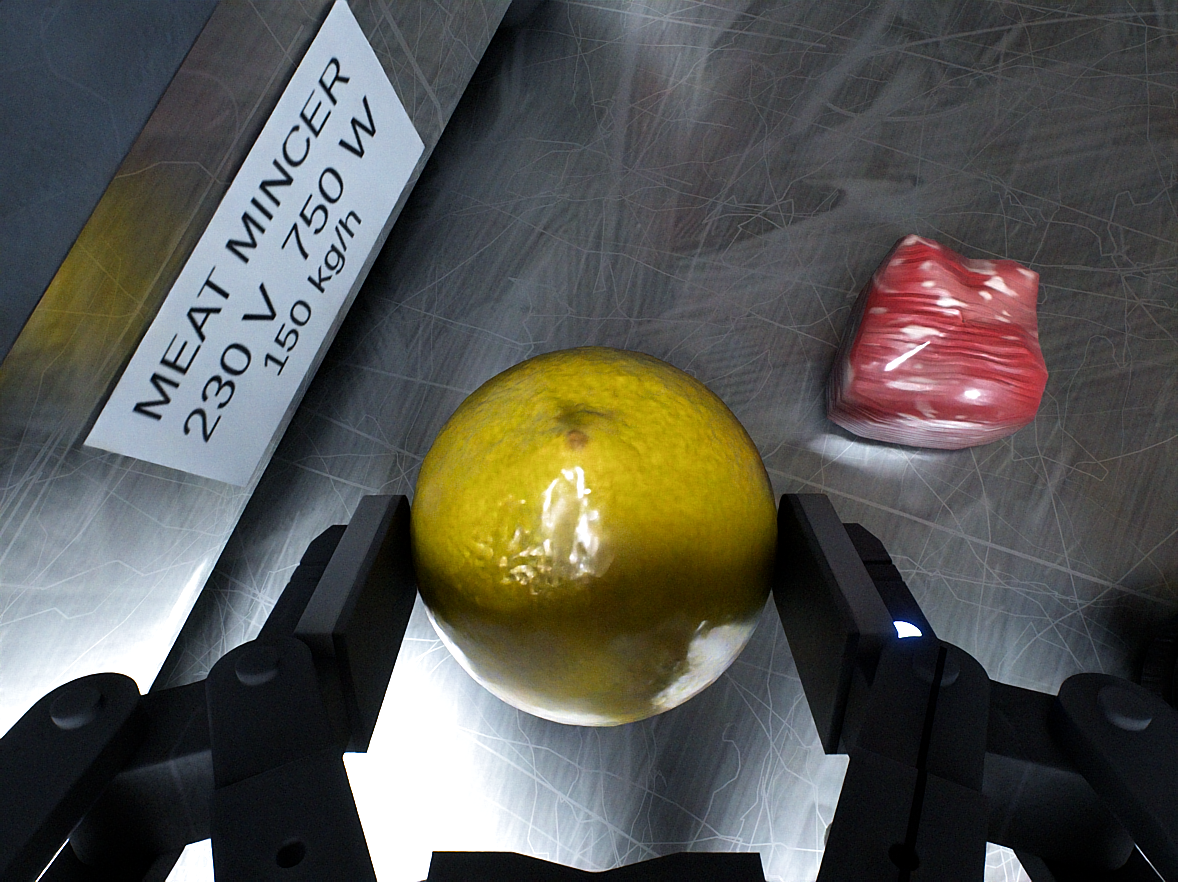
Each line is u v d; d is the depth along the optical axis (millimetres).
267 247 121
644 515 104
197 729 89
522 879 70
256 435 138
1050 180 179
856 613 100
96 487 108
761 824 156
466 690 169
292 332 136
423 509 118
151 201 98
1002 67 187
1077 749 82
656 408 113
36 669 111
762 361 178
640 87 198
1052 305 173
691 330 181
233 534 183
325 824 67
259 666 90
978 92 187
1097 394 167
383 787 166
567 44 203
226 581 181
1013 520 163
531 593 105
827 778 156
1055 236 176
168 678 177
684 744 161
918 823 67
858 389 148
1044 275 174
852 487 169
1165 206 175
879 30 194
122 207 94
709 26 200
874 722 83
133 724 86
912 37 192
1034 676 156
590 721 120
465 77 162
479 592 109
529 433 109
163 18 86
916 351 144
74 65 79
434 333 189
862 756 73
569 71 201
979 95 186
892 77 190
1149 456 163
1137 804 74
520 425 112
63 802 76
